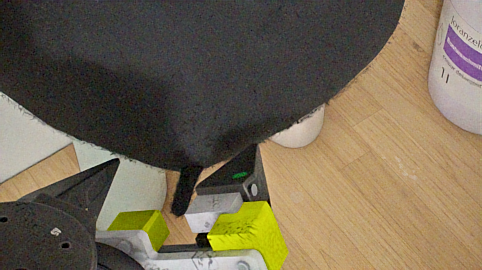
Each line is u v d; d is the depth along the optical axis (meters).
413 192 1.025
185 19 0.472
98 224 0.982
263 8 0.475
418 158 1.047
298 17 0.481
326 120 1.075
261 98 0.513
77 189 0.530
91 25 0.479
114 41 0.482
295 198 1.023
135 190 0.936
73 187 0.527
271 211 0.448
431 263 0.982
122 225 0.464
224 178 0.474
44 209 0.379
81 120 0.535
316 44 0.501
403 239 0.996
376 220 1.008
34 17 0.489
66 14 0.480
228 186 0.465
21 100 0.555
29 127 1.009
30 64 0.514
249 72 0.497
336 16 0.496
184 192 0.527
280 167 1.044
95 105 0.517
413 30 1.140
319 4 0.486
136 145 0.531
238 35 0.480
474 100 1.016
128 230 0.457
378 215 1.011
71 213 0.385
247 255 0.433
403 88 1.096
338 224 1.006
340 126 1.070
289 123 0.559
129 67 0.491
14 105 0.972
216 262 0.442
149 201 0.972
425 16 1.151
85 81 0.506
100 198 0.546
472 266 0.979
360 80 1.103
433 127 1.068
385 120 1.074
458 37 0.973
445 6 0.984
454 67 1.005
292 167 1.043
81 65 0.499
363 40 0.524
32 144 1.031
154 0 0.467
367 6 0.505
